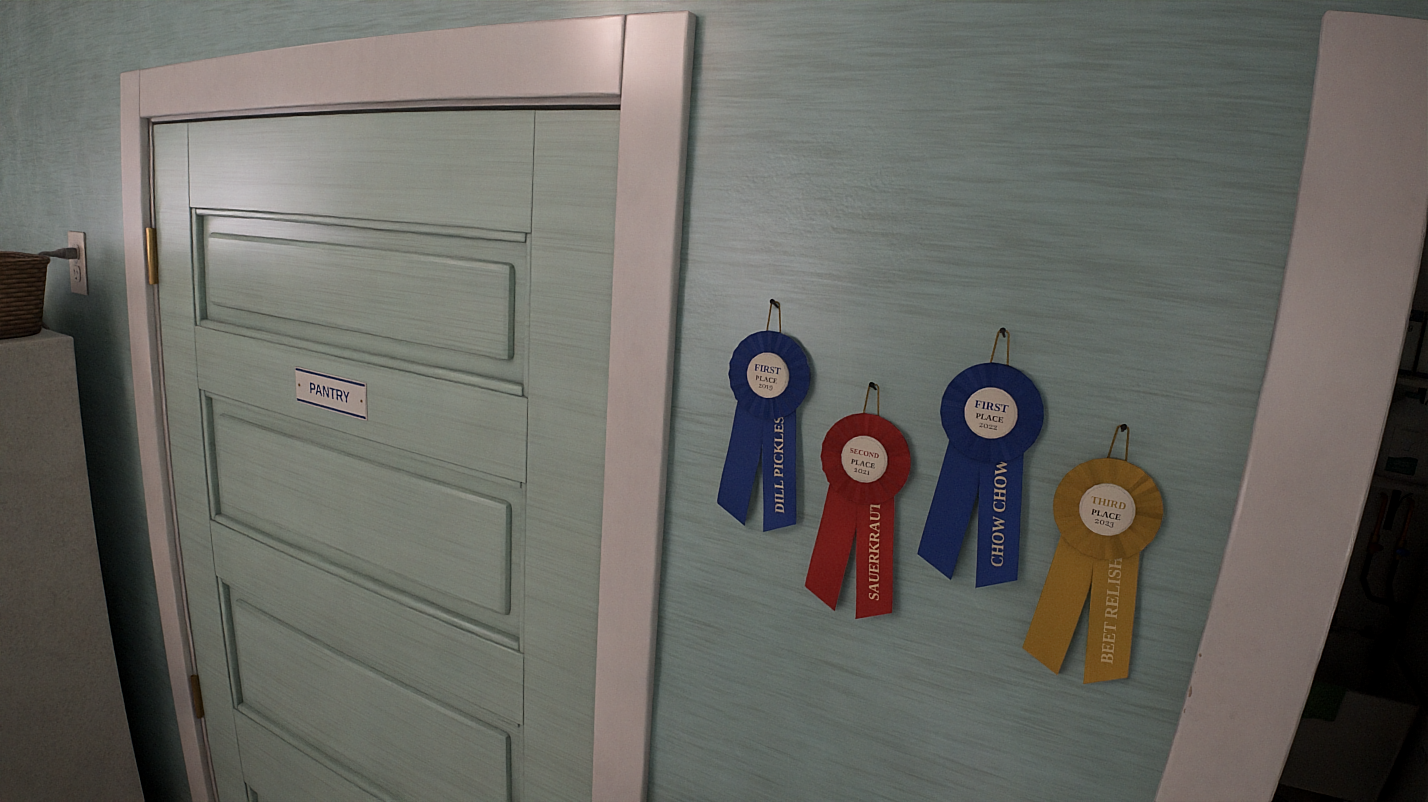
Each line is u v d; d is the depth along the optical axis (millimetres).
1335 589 534
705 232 734
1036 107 589
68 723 1274
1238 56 521
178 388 1212
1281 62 509
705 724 834
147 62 1118
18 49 1350
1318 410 523
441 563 991
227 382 1139
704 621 811
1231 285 550
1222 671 579
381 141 908
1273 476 543
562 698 927
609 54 730
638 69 719
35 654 1212
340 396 1016
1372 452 510
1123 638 617
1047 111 586
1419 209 473
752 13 677
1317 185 500
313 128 960
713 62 702
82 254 1295
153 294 1198
